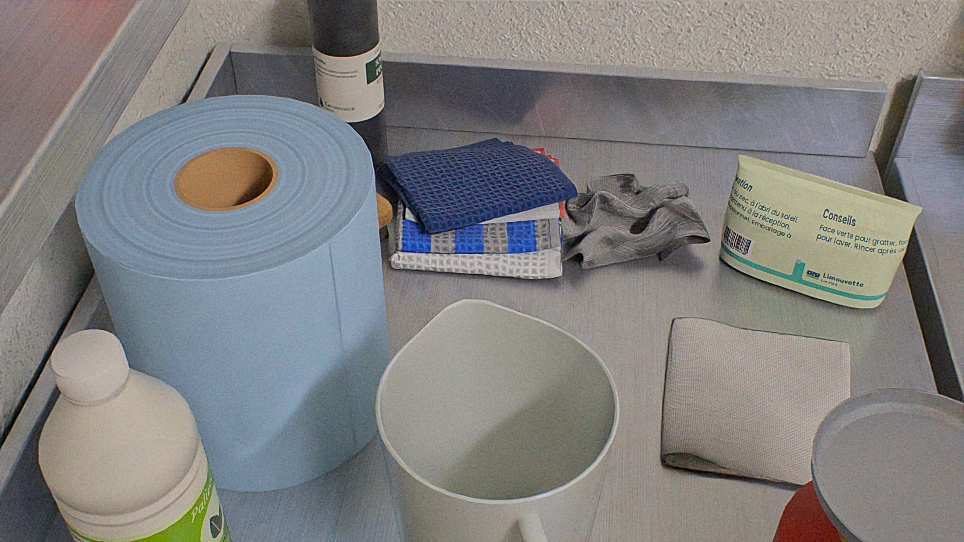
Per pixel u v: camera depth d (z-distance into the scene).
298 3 1.023
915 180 1.022
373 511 0.750
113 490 0.532
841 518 0.533
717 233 0.965
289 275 0.630
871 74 1.010
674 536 0.736
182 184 0.685
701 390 0.816
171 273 0.616
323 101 0.975
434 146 1.059
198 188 0.707
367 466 0.778
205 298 0.623
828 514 0.543
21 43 0.304
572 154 1.050
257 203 0.662
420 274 0.925
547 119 1.055
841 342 0.863
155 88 0.947
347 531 0.738
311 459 0.752
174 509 0.564
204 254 0.628
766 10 0.975
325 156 0.697
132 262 0.623
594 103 1.036
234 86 1.064
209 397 0.687
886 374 0.843
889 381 0.838
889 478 0.562
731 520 0.745
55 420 0.535
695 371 0.831
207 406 0.695
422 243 0.913
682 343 0.855
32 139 0.271
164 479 0.545
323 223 0.648
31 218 0.265
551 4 0.995
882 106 1.004
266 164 0.698
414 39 1.037
